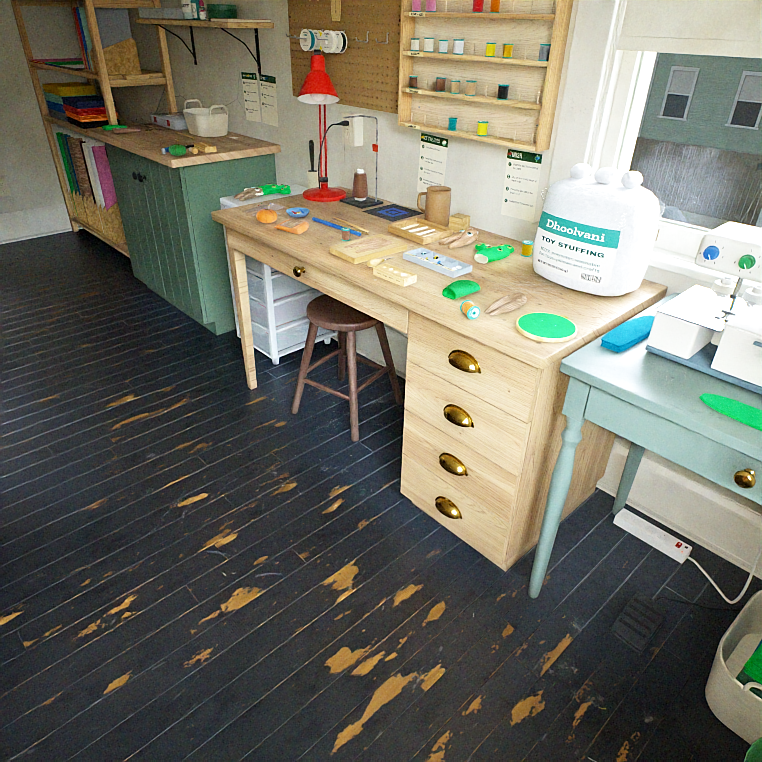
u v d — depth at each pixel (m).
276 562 1.699
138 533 1.783
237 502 1.904
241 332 2.341
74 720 1.312
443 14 1.752
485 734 1.303
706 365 1.186
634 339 1.277
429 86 1.947
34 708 1.333
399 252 1.761
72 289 3.317
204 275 2.693
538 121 1.708
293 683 1.394
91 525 1.807
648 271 1.617
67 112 3.525
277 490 1.955
